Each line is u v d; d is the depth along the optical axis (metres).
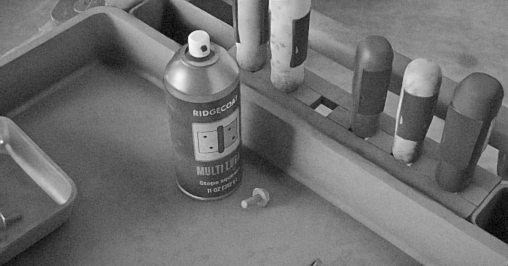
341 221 0.640
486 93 0.508
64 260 0.617
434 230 0.580
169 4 0.806
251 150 0.703
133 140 0.716
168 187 0.672
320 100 0.676
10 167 0.677
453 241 0.571
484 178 0.598
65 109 0.750
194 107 0.571
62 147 0.711
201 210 0.652
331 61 1.940
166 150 0.706
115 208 0.656
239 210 0.651
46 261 0.617
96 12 0.766
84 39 0.773
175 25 0.822
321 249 0.620
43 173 0.659
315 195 0.662
